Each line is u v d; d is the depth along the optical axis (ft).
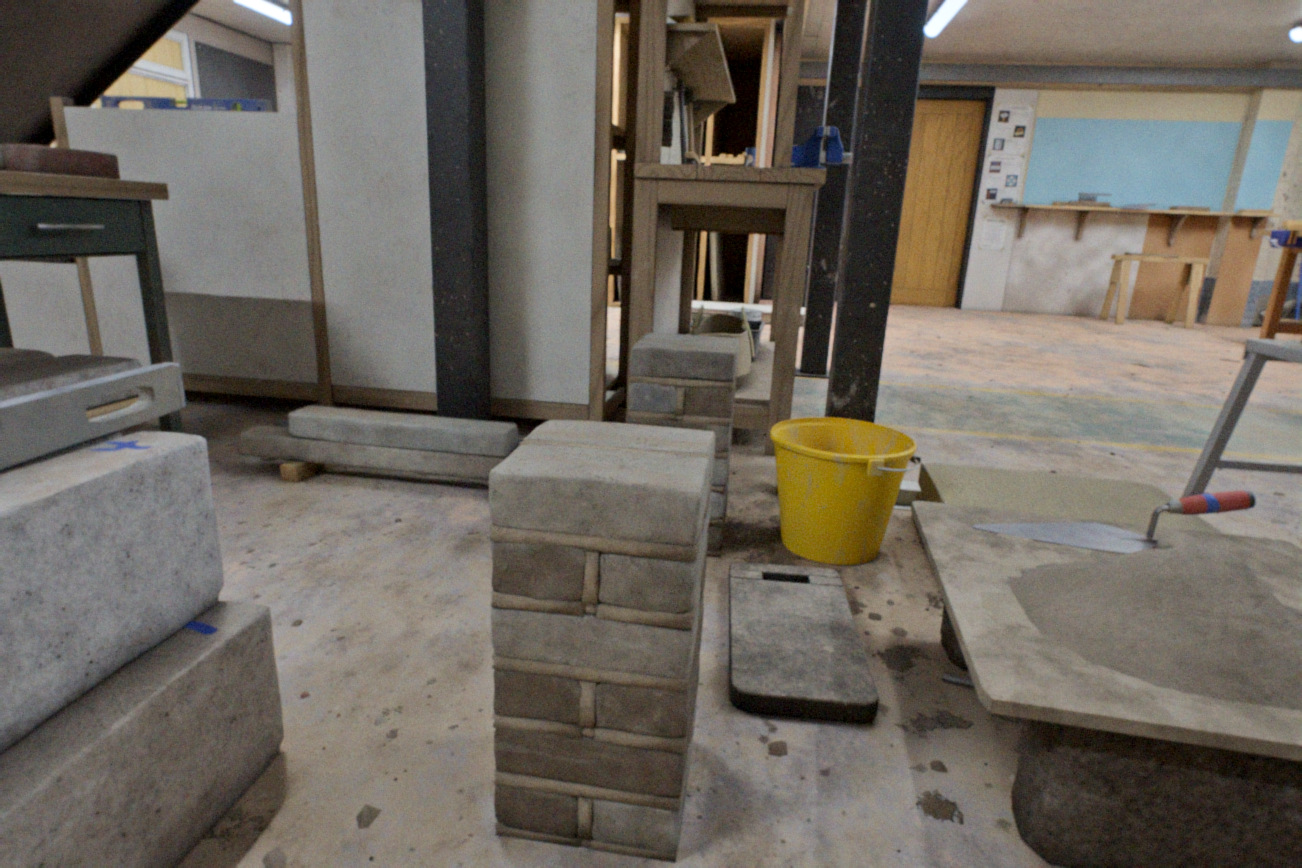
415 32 7.135
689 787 3.124
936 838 2.918
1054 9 16.924
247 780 2.978
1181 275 21.875
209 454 6.989
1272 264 22.437
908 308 23.698
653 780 2.659
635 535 2.421
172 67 20.219
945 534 3.912
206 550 2.926
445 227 7.013
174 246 8.097
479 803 2.989
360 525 5.569
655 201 7.219
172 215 8.005
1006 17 17.710
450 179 6.886
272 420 8.187
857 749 3.399
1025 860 2.833
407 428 6.194
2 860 1.966
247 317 8.192
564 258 7.498
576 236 7.422
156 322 6.760
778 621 4.250
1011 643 2.887
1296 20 16.928
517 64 7.075
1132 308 23.298
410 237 7.678
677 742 2.610
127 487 2.520
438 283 7.168
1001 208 23.046
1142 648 2.734
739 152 23.204
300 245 7.879
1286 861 2.656
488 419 7.827
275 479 6.427
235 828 2.817
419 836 2.818
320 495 6.115
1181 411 10.666
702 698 3.715
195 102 7.939
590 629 2.535
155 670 2.583
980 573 3.476
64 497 2.285
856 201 6.416
